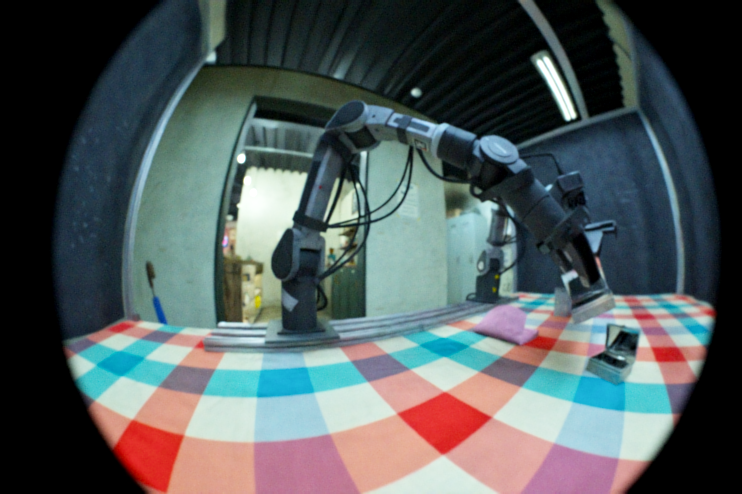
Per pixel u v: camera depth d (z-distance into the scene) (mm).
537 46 805
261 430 99
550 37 196
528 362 209
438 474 73
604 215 482
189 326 683
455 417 135
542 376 165
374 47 1245
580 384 117
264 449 80
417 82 1719
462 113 2139
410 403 165
